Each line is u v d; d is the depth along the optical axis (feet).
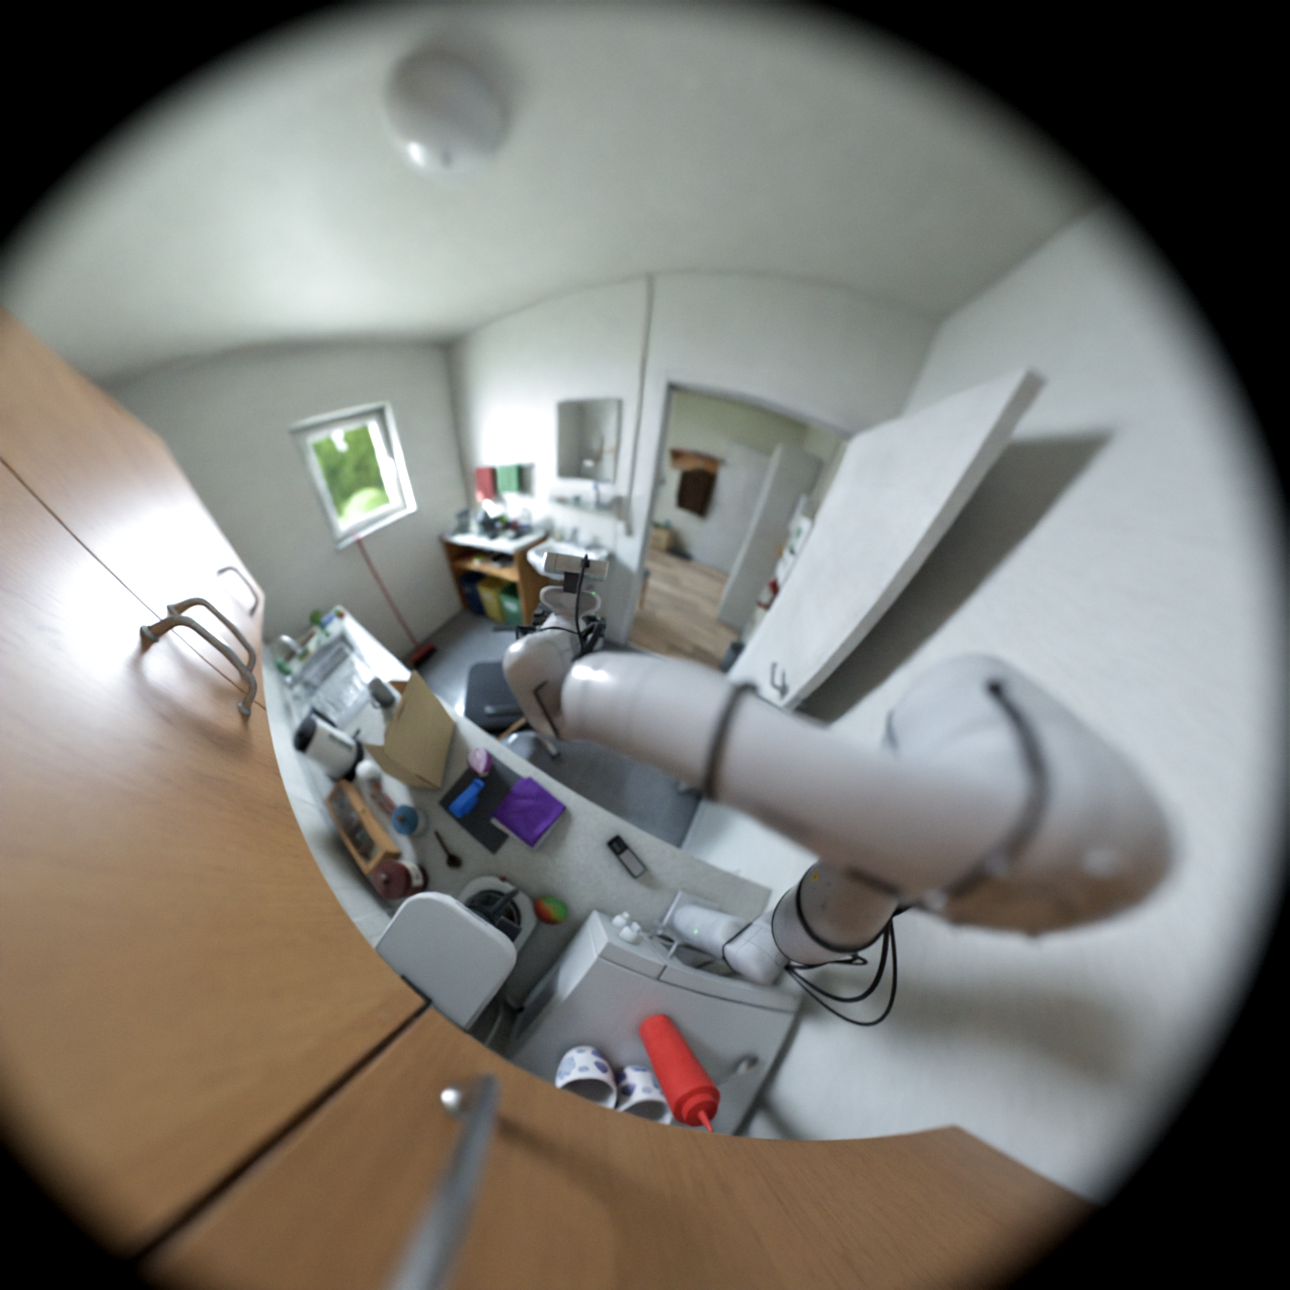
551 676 0.701
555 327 1.596
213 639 0.268
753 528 5.492
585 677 0.537
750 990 0.593
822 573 2.019
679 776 0.386
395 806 1.871
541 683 0.699
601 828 1.956
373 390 1.872
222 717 0.297
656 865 1.762
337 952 0.190
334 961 0.169
